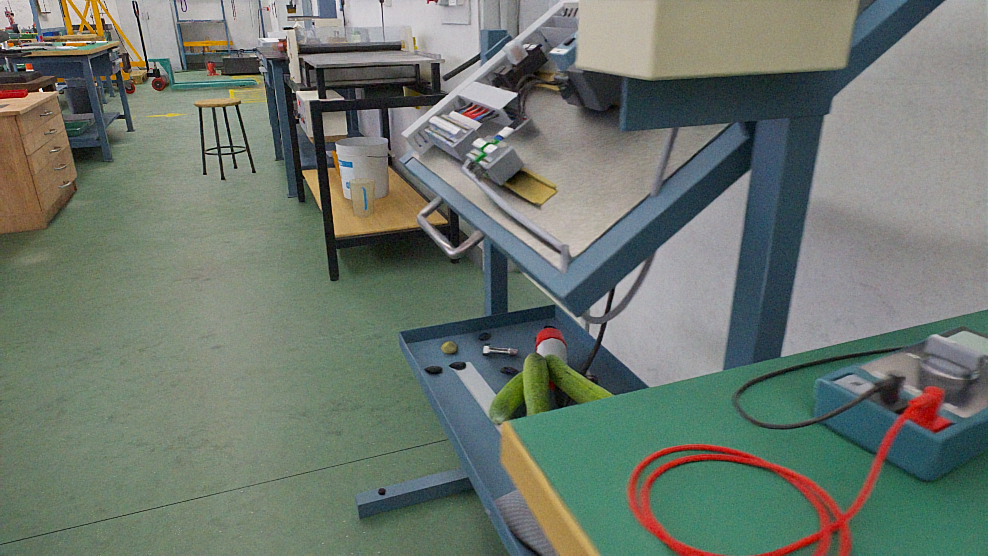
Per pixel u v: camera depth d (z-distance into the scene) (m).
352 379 2.051
